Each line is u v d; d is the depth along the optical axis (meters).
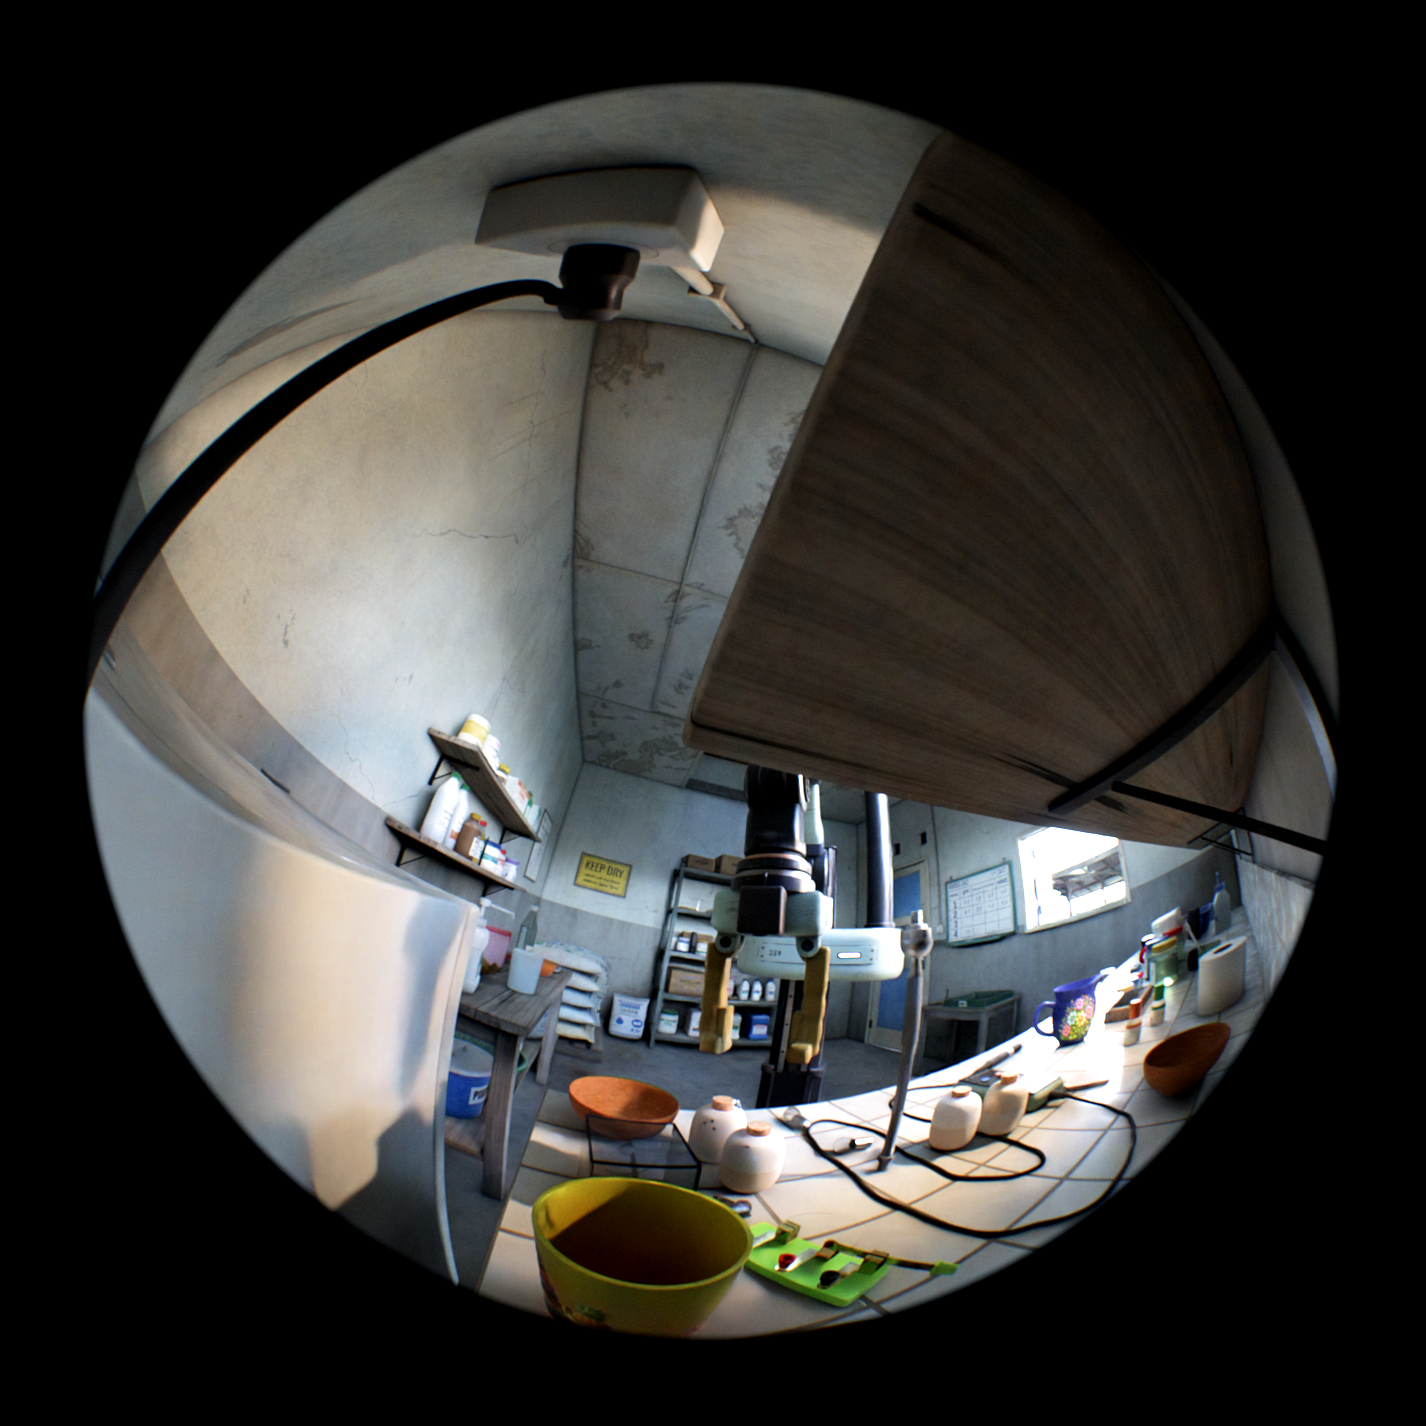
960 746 0.112
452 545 0.819
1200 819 0.159
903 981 2.619
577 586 2.052
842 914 3.754
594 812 3.739
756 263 0.112
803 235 0.059
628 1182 0.060
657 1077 1.621
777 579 0.074
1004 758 0.114
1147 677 0.063
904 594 0.071
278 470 0.188
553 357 0.777
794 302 0.192
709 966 0.241
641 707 2.993
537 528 1.322
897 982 2.684
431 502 0.651
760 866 0.263
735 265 0.125
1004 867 2.105
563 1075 1.314
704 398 1.139
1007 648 0.075
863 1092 1.381
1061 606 0.060
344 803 0.581
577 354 0.888
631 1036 2.366
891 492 0.054
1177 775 0.099
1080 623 0.061
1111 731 0.088
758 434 1.246
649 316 0.665
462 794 1.059
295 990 0.056
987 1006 1.369
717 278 0.168
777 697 0.106
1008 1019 1.374
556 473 1.266
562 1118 0.198
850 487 0.055
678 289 0.241
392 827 0.779
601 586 2.037
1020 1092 0.128
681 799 4.098
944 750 0.115
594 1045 1.775
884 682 0.094
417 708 0.878
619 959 2.960
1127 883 1.016
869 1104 0.278
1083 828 0.170
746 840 0.292
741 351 0.951
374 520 0.487
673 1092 1.417
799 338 0.437
